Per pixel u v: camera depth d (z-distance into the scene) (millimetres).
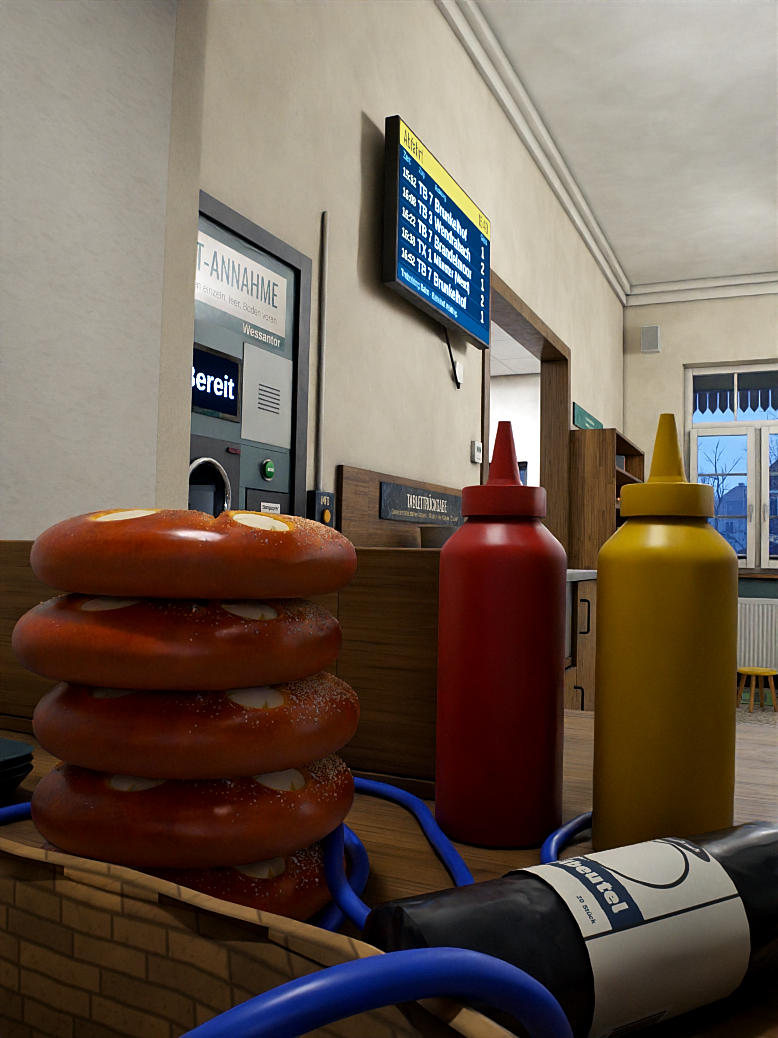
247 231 2053
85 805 294
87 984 186
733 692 391
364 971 131
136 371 1093
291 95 2261
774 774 559
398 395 2919
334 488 2498
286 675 307
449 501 3297
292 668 307
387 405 2837
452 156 3408
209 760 287
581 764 584
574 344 5493
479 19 3500
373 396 2738
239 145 2042
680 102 4204
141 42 1090
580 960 224
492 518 434
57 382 970
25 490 929
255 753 293
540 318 4633
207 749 287
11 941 199
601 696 407
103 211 1034
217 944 175
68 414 986
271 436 2181
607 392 6587
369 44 2701
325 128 2436
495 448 450
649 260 6563
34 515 941
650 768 382
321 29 2409
